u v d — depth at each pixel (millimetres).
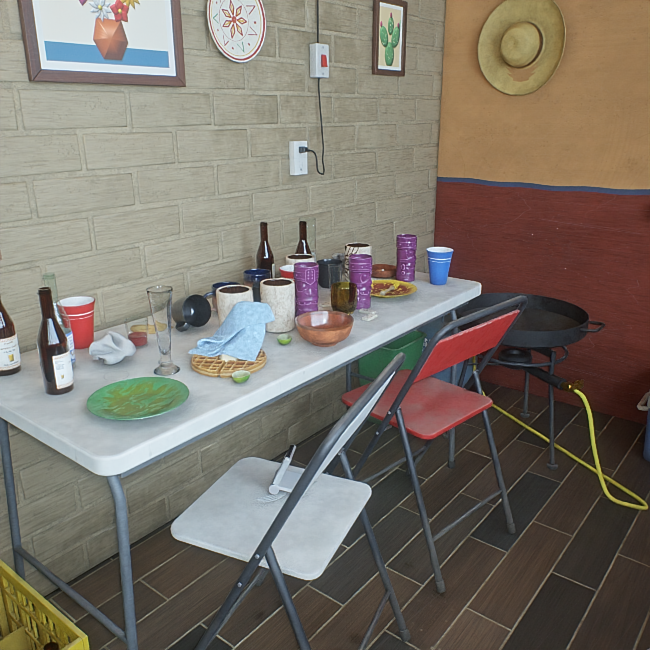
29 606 1472
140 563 1907
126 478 1922
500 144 2825
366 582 1826
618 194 2571
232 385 1359
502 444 2579
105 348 1449
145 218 1793
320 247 2453
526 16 2616
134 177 1742
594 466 2417
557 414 2833
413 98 2768
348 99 2407
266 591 1793
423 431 1749
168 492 2076
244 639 1631
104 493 1868
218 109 1921
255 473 1547
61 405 1270
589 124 2573
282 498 1447
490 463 2442
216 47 1871
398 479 2338
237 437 2288
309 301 1760
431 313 1897
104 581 1835
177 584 1822
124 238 1751
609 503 2188
